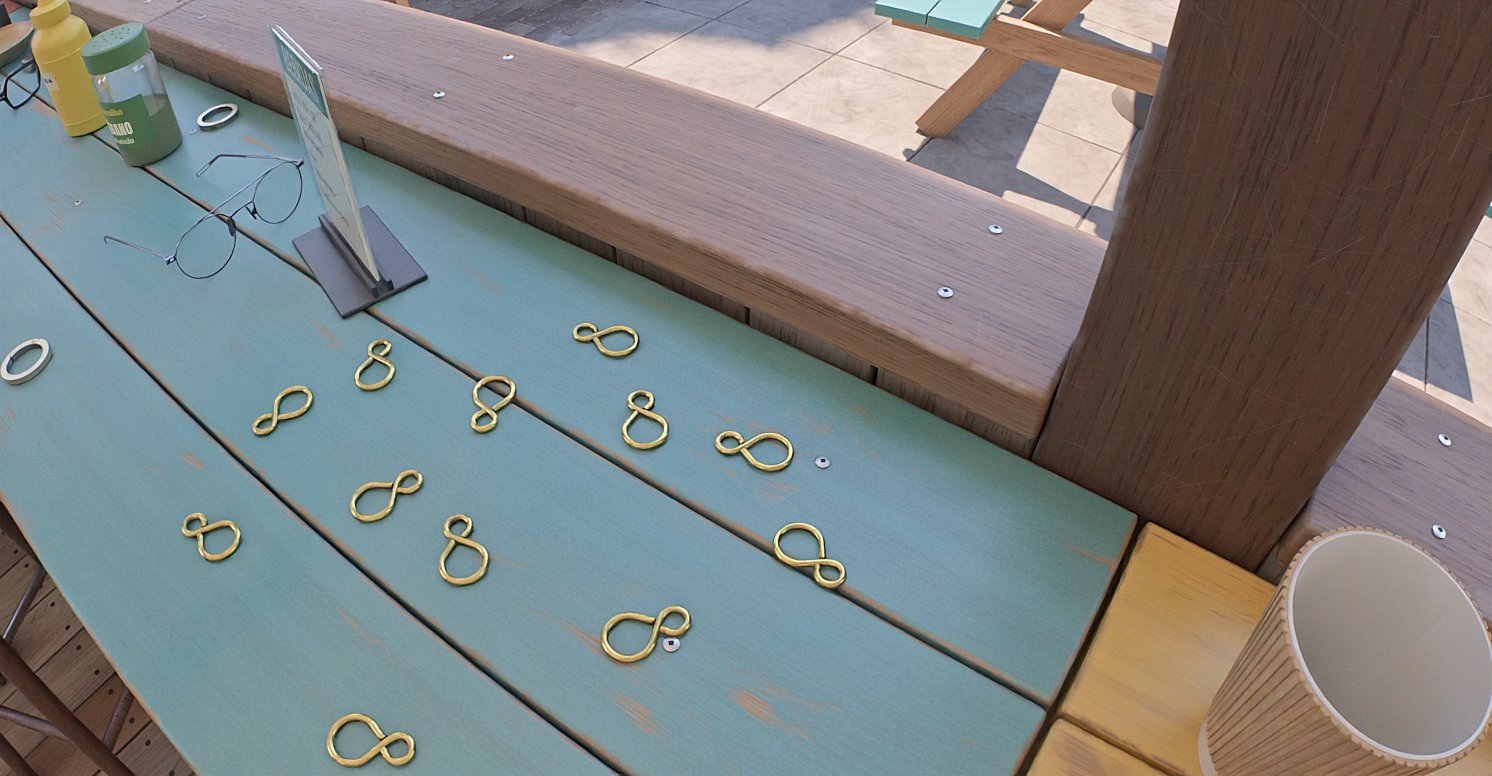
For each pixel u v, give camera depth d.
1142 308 0.375
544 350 0.530
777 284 0.501
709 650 0.396
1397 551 0.296
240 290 0.577
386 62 0.706
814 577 0.420
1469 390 1.813
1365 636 0.320
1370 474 0.394
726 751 0.363
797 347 0.554
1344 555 0.306
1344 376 0.327
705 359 0.524
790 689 0.382
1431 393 1.807
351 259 0.575
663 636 0.401
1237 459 0.388
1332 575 0.314
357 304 0.556
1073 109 2.680
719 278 0.528
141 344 0.541
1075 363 0.418
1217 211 0.325
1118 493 0.448
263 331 0.547
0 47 0.983
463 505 0.452
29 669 0.898
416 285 0.575
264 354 0.532
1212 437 0.390
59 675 1.339
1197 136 0.312
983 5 2.134
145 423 0.491
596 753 0.366
